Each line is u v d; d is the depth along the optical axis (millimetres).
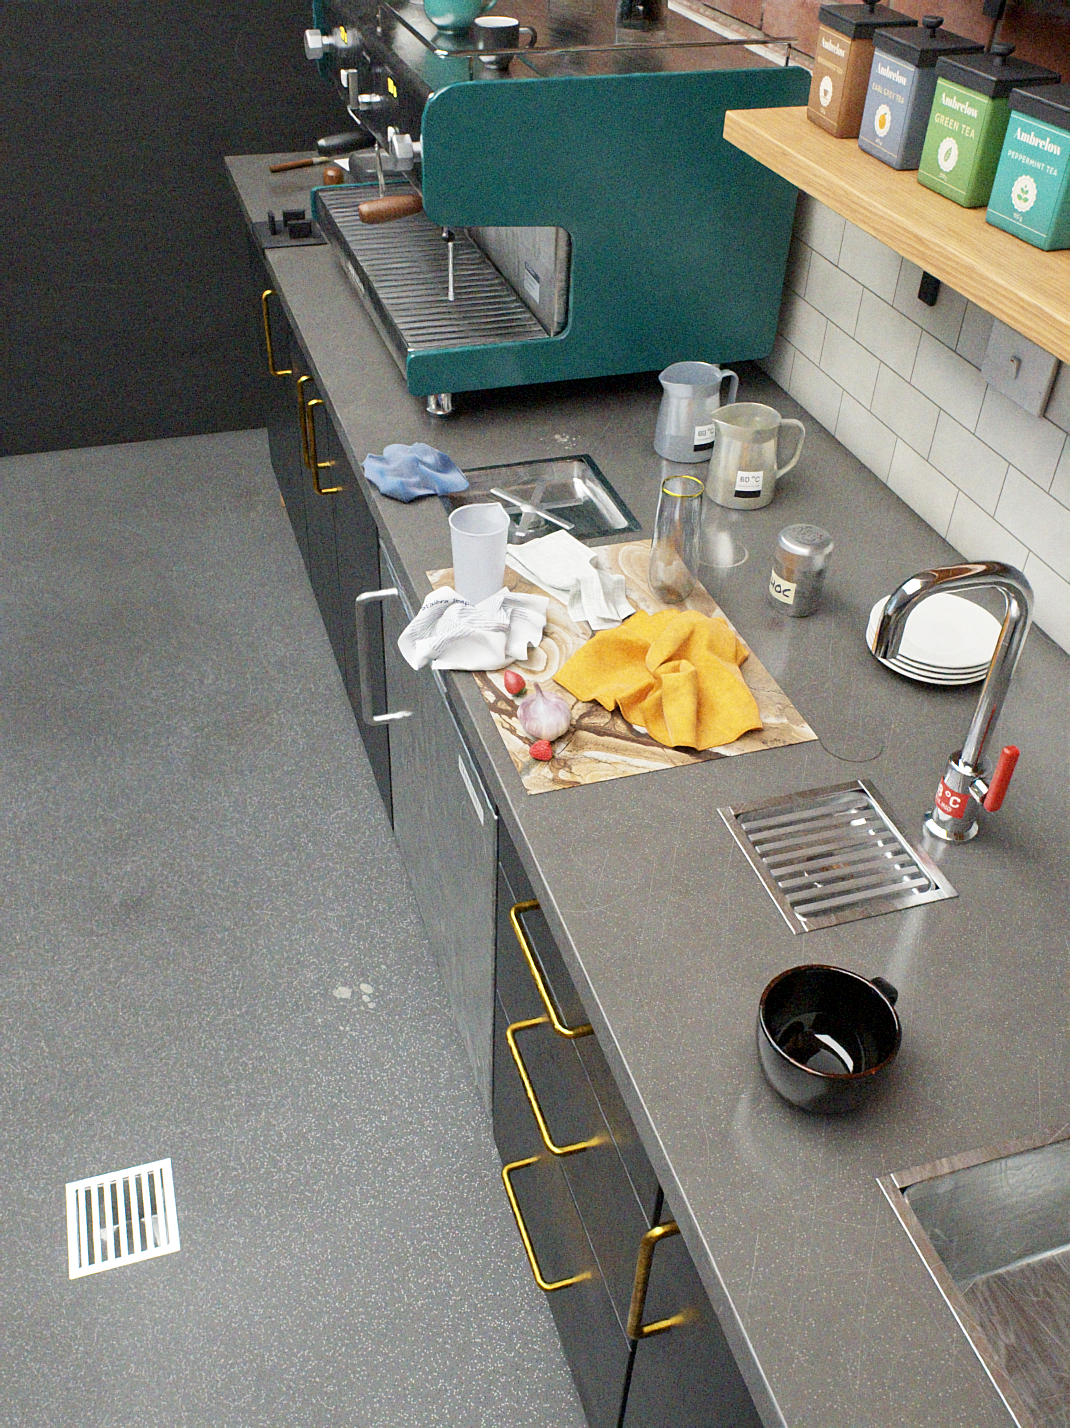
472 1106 2001
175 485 3507
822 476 1771
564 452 1806
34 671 2840
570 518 1724
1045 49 1345
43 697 2769
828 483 1755
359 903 2327
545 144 1623
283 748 2658
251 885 2354
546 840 1198
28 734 2672
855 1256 887
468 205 1641
